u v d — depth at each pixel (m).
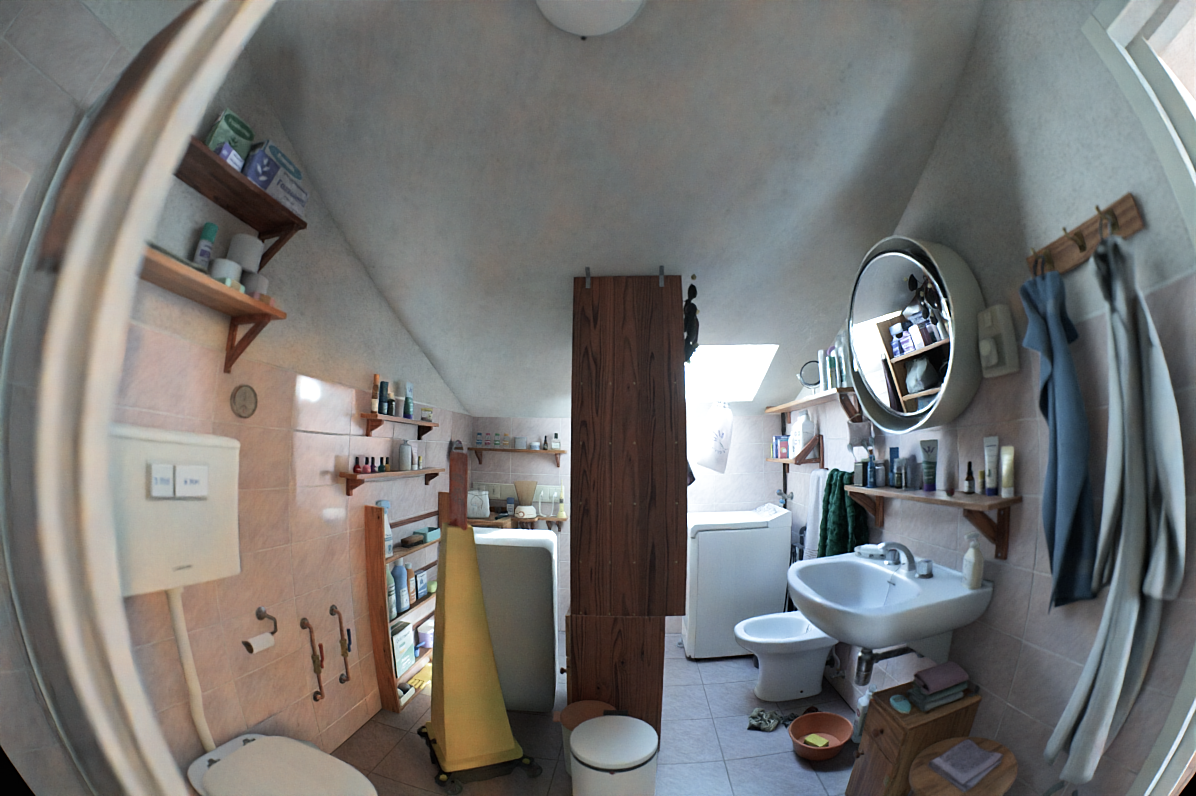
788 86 0.993
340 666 1.208
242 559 0.889
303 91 0.959
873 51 0.847
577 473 1.542
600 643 1.397
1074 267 0.566
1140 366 0.355
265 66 0.851
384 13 0.806
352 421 1.565
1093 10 0.260
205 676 0.601
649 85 1.035
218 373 0.891
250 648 0.770
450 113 1.100
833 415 2.006
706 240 1.525
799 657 1.575
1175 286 0.280
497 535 1.920
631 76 1.014
